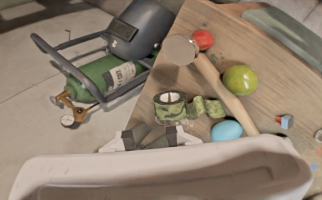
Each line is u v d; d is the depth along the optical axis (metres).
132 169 0.121
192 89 0.451
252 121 0.380
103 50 1.239
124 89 0.705
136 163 0.126
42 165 0.123
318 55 0.397
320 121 0.309
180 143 0.176
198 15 0.337
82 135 0.812
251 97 0.376
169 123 0.568
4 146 0.637
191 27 0.361
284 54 0.291
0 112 0.723
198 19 0.343
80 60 1.113
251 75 0.306
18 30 1.125
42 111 0.815
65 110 0.864
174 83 0.471
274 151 0.123
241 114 0.374
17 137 0.688
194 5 0.329
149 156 0.133
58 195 0.099
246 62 0.341
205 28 0.347
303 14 0.839
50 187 0.105
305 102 0.312
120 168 0.122
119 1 1.485
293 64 0.290
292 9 0.860
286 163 0.107
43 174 0.113
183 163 0.124
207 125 0.490
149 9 0.678
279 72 0.314
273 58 0.307
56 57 0.530
